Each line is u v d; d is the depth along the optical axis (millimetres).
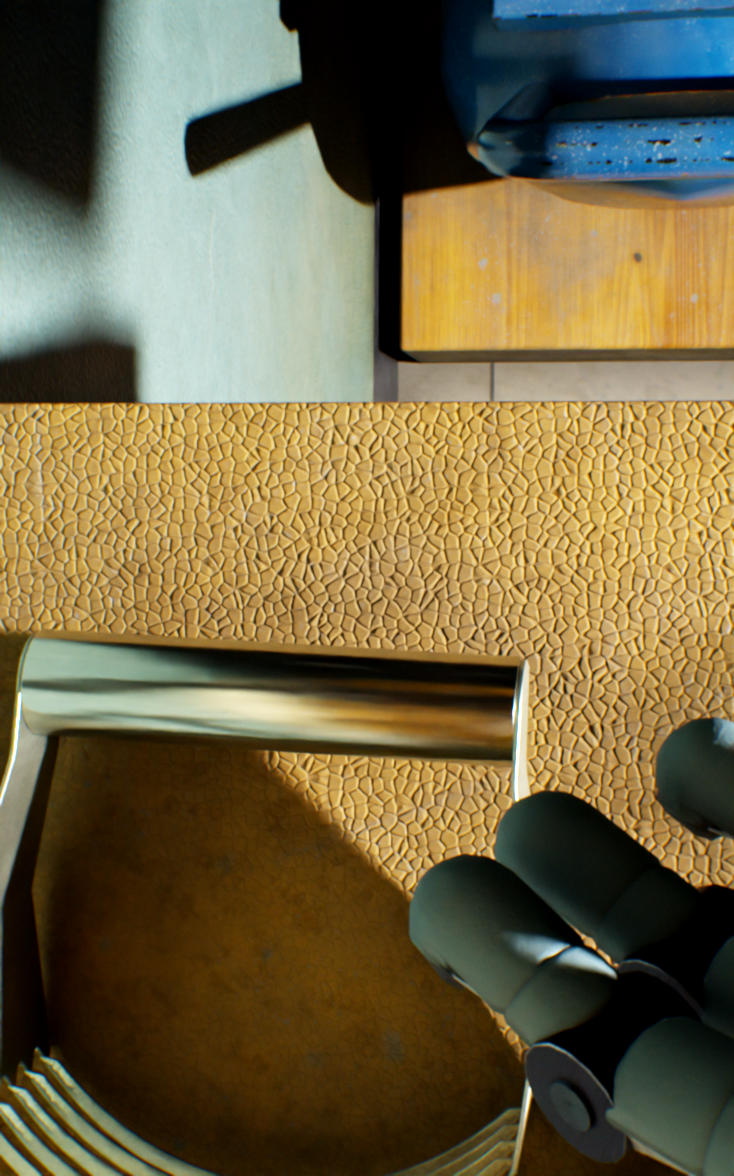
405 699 314
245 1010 359
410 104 1086
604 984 164
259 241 772
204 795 358
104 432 357
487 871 173
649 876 183
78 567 359
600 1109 158
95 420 357
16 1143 370
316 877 354
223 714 320
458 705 312
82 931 364
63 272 516
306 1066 357
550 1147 349
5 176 469
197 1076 362
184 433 353
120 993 364
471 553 344
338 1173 358
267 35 781
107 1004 364
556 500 341
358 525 348
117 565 358
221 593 354
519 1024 165
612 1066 157
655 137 565
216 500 353
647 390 1169
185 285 651
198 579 355
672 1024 158
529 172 583
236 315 731
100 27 547
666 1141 151
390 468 346
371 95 1067
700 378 1162
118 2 565
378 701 315
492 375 1187
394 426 345
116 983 364
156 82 609
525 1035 164
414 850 350
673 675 339
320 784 353
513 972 165
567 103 775
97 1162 341
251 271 757
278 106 806
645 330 1069
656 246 1064
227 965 359
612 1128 158
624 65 754
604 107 771
